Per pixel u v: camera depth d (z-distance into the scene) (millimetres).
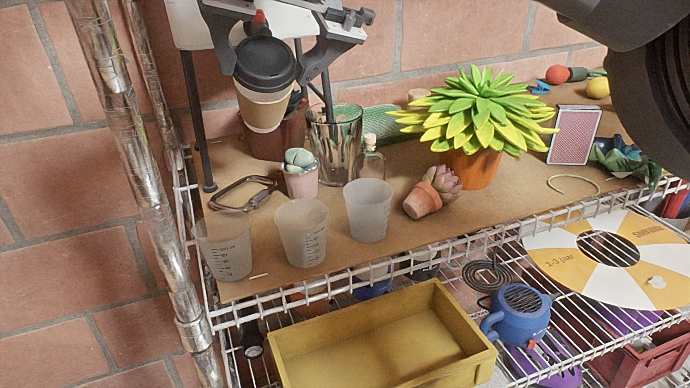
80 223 817
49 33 655
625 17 124
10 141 709
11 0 620
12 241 790
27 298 856
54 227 803
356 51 842
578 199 599
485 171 605
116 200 819
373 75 881
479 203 598
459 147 580
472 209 587
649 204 1420
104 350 987
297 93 679
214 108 801
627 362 1101
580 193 610
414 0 832
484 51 947
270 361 1207
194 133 808
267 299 478
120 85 314
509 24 935
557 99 899
